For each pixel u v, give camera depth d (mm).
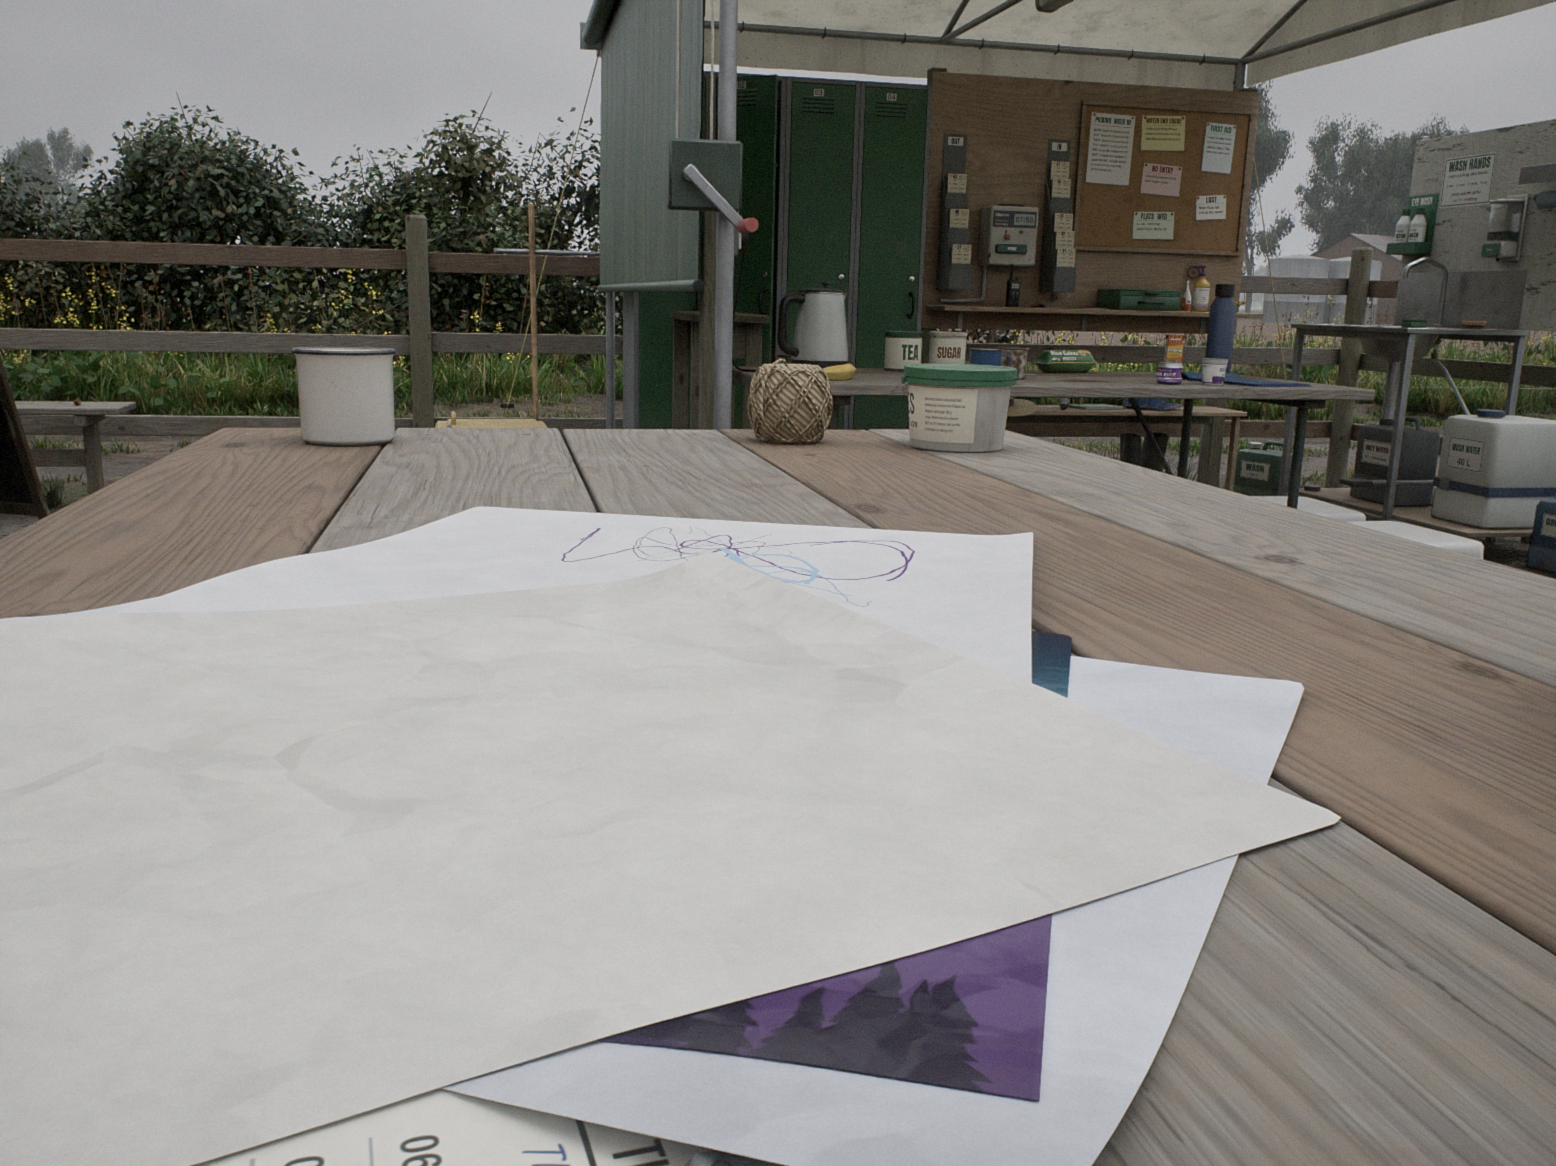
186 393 8798
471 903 279
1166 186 5813
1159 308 5710
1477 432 4996
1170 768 374
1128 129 5721
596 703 417
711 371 3425
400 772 353
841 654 480
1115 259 5854
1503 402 10925
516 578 599
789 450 1153
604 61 5105
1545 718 436
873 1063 219
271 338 5531
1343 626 557
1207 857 314
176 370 8692
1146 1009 247
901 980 252
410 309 5567
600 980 247
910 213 5245
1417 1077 229
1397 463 5271
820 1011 238
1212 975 262
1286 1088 225
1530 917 291
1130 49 5810
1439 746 405
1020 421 5947
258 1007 236
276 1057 220
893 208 5226
